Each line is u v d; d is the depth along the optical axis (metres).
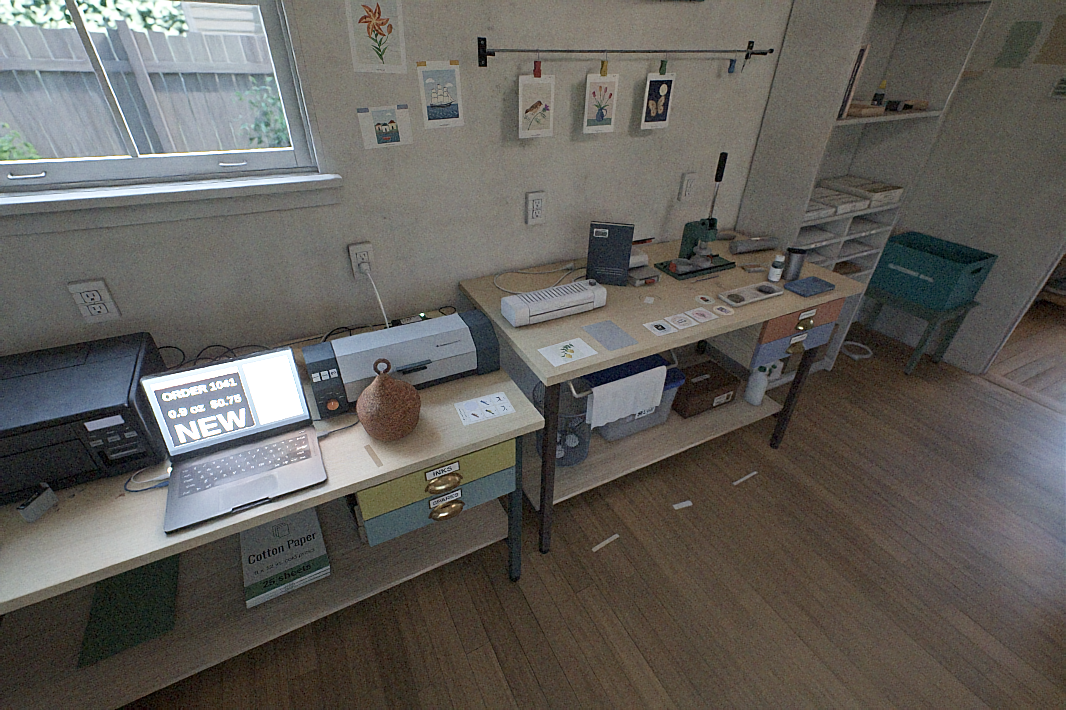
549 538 1.867
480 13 1.478
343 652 1.595
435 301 1.879
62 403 1.091
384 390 1.235
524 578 1.817
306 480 1.156
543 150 1.783
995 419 2.657
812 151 2.030
